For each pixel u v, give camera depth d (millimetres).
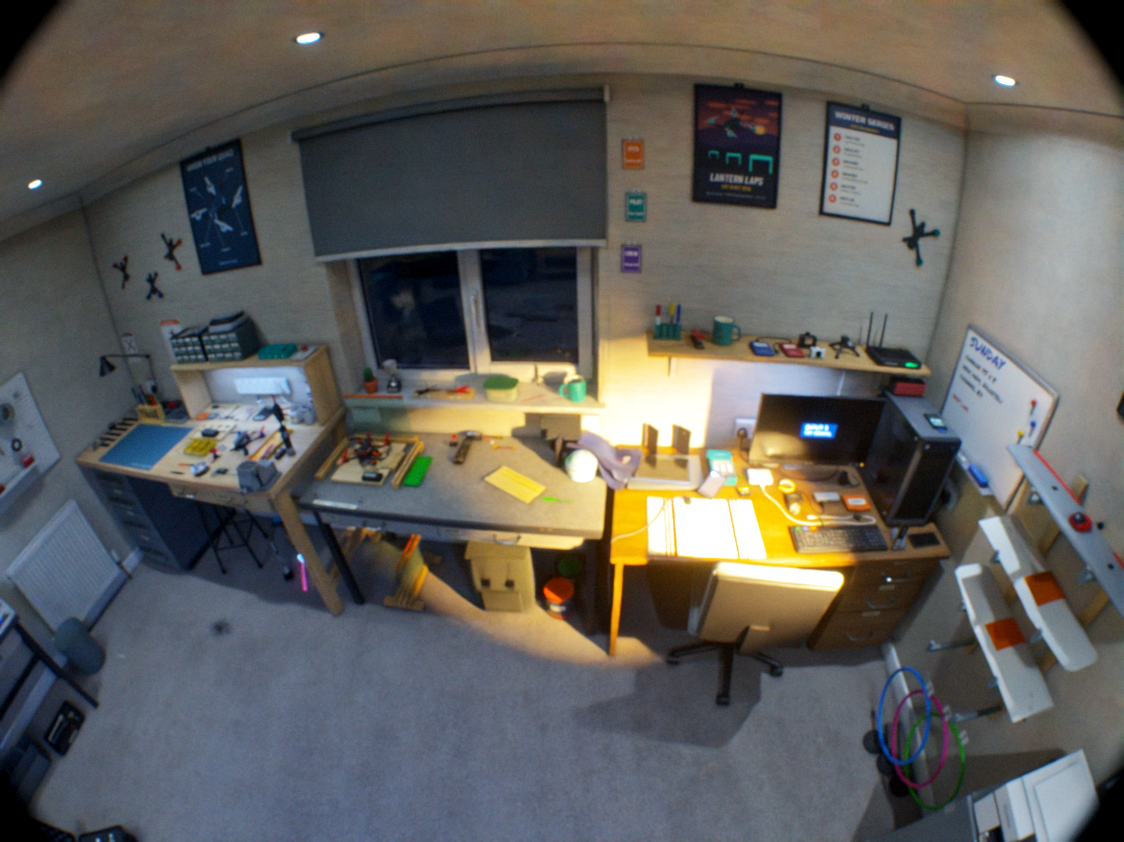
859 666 1874
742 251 1702
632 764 1639
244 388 2334
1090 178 673
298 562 2596
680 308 1781
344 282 2110
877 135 1347
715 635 1592
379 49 1103
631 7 883
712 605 1484
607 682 1979
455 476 2052
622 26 1068
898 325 1737
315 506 1896
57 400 1842
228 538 2660
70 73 406
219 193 1764
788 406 1709
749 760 1591
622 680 1983
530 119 1527
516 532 1799
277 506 1867
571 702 1902
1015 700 811
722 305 1831
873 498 1819
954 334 1557
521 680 2003
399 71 1423
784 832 1295
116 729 1463
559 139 1557
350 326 2206
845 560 1558
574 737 1758
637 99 1453
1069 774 509
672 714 1819
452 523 1821
